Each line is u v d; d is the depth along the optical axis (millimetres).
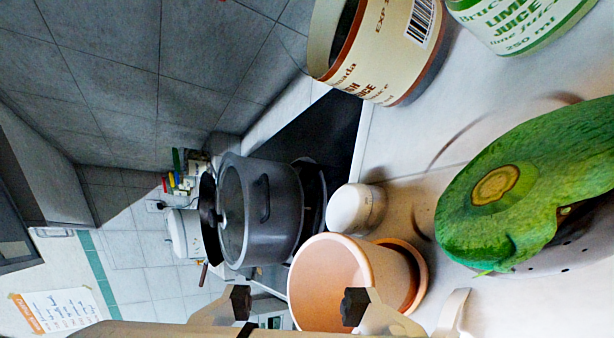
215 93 544
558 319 163
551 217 84
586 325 152
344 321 108
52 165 813
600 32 126
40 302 1298
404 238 250
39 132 755
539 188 82
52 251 1217
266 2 329
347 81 178
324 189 371
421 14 156
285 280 563
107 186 1189
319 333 73
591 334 151
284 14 347
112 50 415
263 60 439
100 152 943
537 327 173
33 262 622
